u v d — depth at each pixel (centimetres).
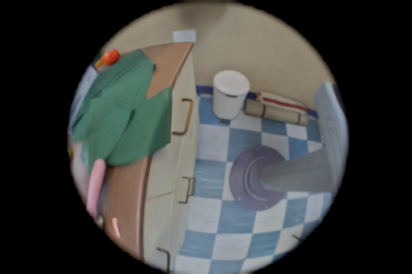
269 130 100.9
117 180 16.1
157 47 29.6
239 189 80.3
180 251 65.3
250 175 74.7
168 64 25.3
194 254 64.6
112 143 17.8
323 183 22.3
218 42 60.3
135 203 15.0
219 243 68.9
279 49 53.5
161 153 24.5
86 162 16.3
